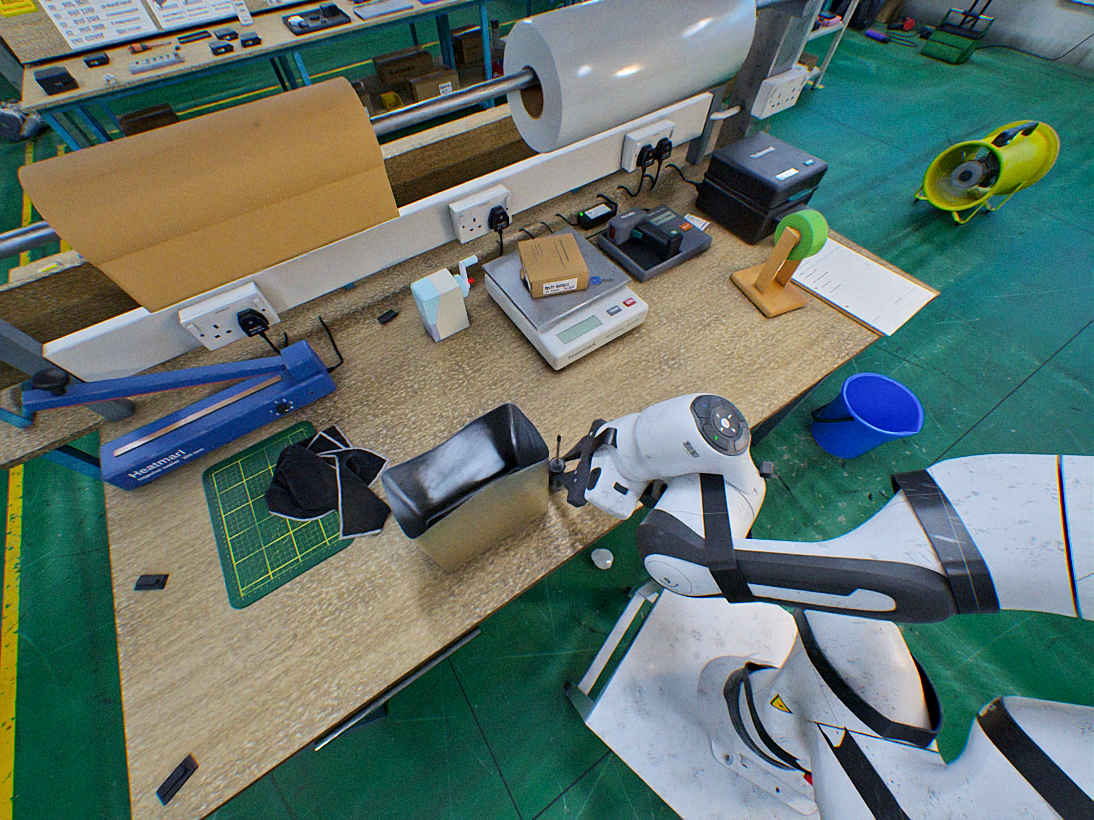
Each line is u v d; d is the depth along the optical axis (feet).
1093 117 9.931
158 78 6.729
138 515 2.552
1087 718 1.025
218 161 1.736
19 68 7.239
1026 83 10.953
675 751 2.256
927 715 1.350
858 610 1.087
